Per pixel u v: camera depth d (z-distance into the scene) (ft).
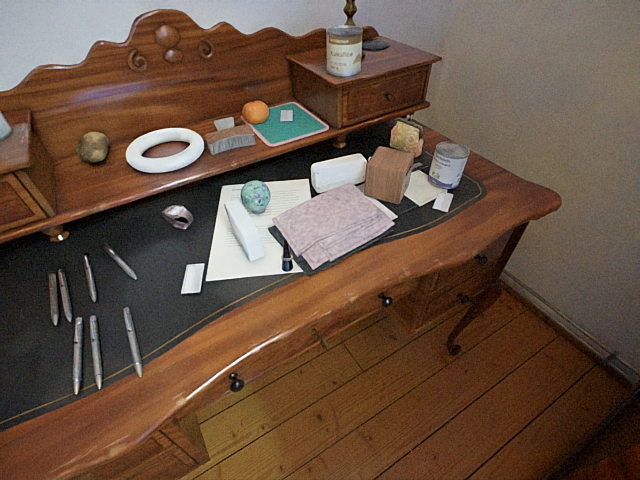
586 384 3.993
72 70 2.332
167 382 1.585
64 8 2.337
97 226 2.379
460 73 4.296
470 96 4.299
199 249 2.197
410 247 2.171
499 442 3.586
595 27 2.980
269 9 3.001
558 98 3.446
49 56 2.444
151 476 1.981
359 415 3.805
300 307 1.866
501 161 4.275
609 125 3.166
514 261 4.688
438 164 2.495
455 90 4.456
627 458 2.060
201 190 2.655
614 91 3.038
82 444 1.410
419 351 4.331
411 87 2.964
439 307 2.848
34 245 2.257
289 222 2.238
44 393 1.560
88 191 2.274
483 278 2.995
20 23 2.273
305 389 4.022
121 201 2.211
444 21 4.061
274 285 1.975
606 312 3.861
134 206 2.530
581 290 4.016
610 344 3.966
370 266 2.065
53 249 2.226
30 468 1.353
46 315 1.859
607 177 3.341
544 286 4.430
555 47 3.297
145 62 2.502
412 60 2.840
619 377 3.966
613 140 3.183
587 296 3.981
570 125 3.447
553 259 4.172
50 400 1.538
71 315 1.830
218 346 1.711
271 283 1.986
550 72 3.417
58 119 2.455
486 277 3.023
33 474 1.338
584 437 3.068
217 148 2.556
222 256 2.147
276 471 3.446
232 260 2.121
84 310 1.877
